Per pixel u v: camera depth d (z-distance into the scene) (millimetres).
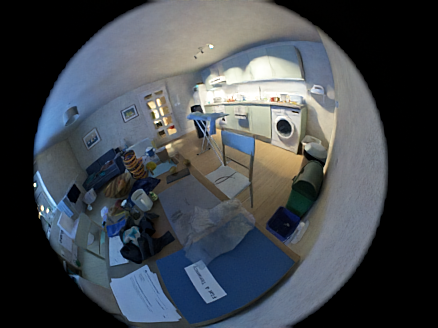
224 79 2333
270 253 208
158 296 149
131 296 114
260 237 256
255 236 264
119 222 416
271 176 1446
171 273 207
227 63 1932
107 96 1622
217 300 130
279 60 1022
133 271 222
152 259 278
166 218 433
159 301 131
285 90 1560
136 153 1190
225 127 3177
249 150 755
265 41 924
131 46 506
